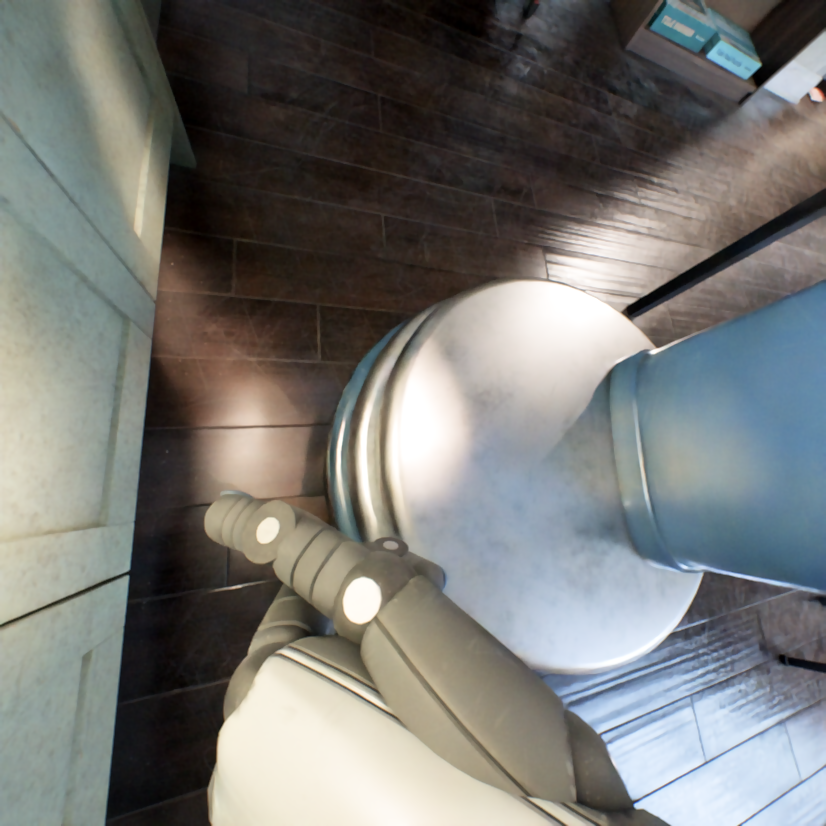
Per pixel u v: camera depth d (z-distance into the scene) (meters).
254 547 0.120
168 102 0.505
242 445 0.540
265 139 0.690
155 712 0.432
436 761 0.069
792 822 0.709
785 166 1.565
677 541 0.355
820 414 0.257
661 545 0.370
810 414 0.262
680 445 0.353
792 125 1.728
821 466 0.254
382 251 0.718
